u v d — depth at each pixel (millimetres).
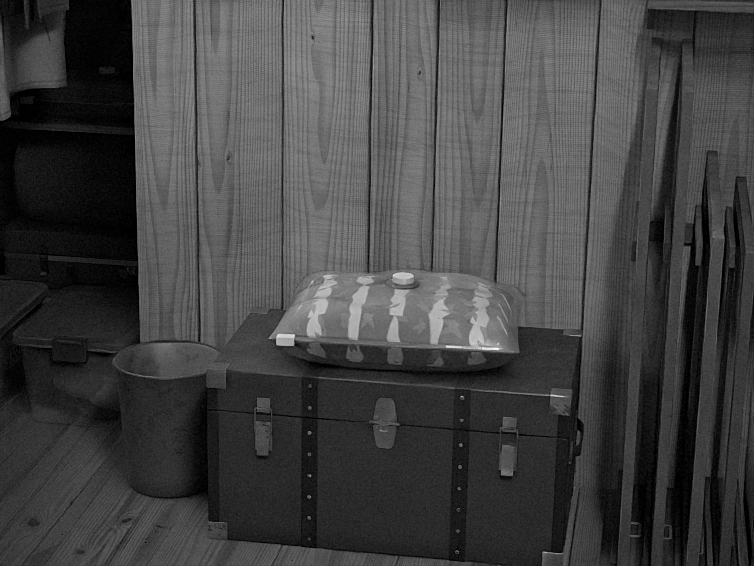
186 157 3650
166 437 3572
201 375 3549
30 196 4580
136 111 3637
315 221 3644
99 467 3776
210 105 3608
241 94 3590
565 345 3509
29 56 4067
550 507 3310
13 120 4451
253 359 3399
